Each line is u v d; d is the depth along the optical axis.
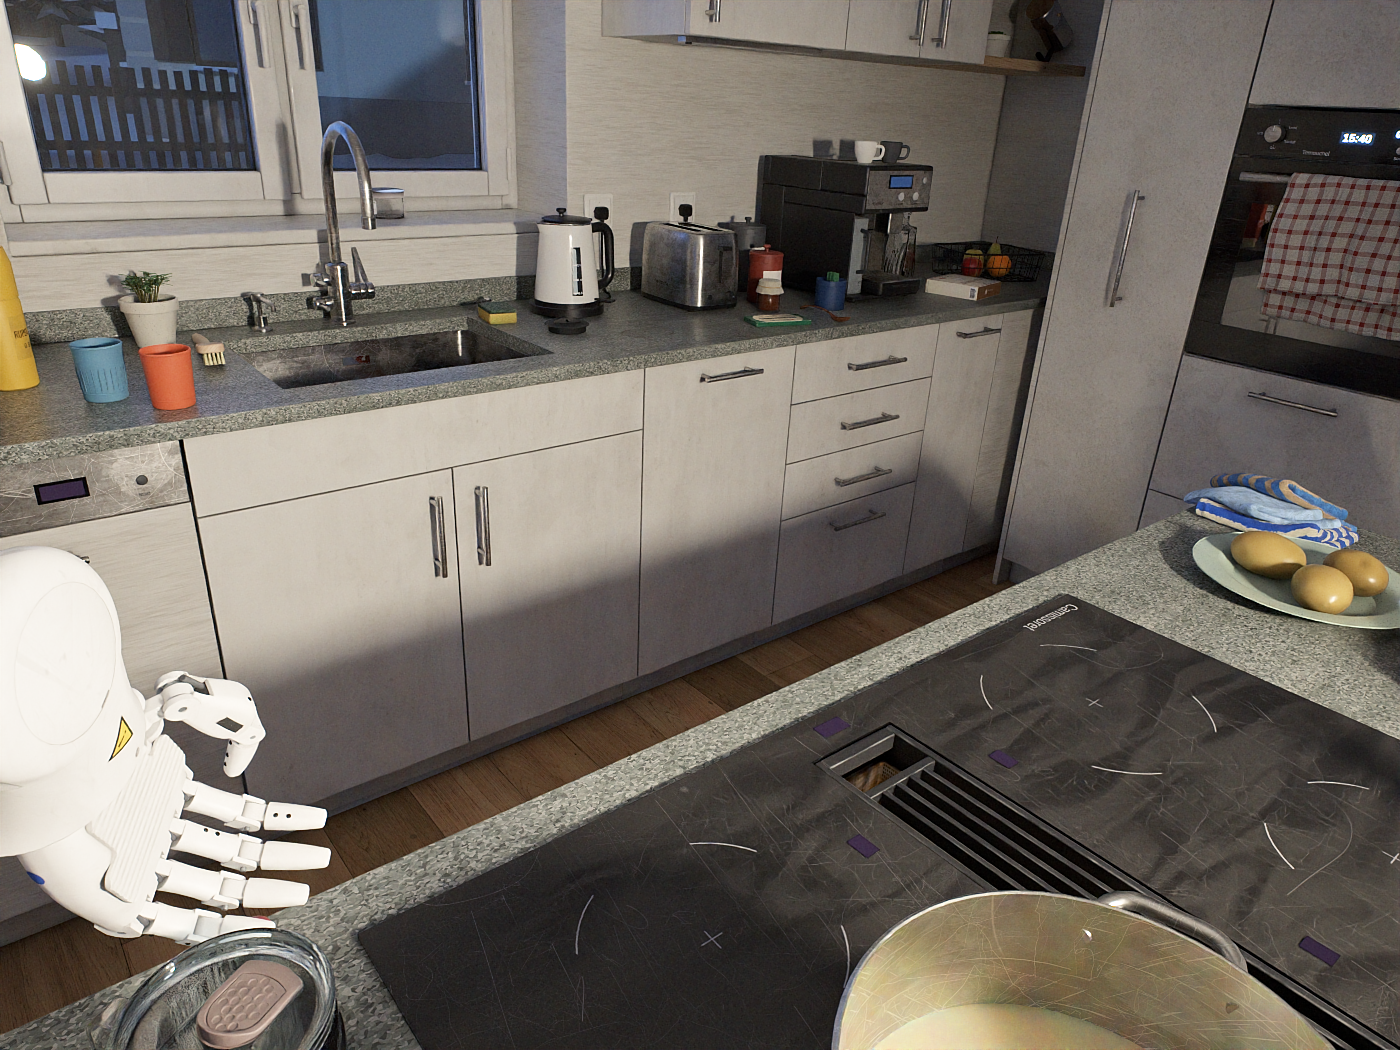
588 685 2.249
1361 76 2.069
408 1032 0.534
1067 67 3.057
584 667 2.221
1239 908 0.644
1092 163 2.570
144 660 1.582
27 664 0.297
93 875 0.395
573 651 2.181
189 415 1.486
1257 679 0.913
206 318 1.993
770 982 0.572
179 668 1.623
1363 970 0.601
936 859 0.672
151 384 1.486
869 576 2.825
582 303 2.267
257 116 2.142
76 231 1.898
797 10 2.258
